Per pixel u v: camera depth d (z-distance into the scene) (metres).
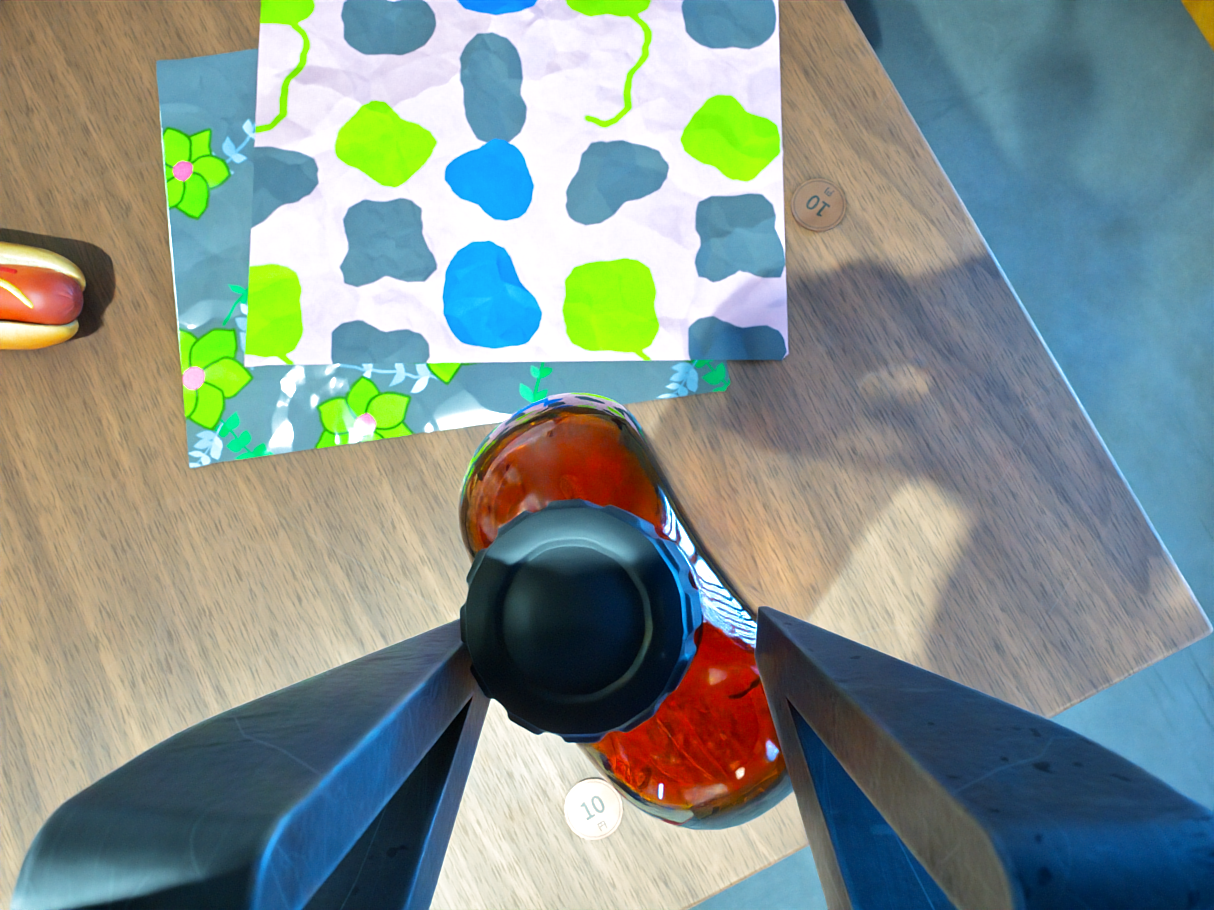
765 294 0.369
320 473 0.367
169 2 0.394
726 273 0.370
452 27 0.386
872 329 0.368
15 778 0.355
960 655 0.351
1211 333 1.289
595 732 0.111
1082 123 1.332
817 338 0.368
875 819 0.110
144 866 0.067
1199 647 1.237
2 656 0.361
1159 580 0.353
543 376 0.368
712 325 0.367
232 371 0.372
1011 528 0.357
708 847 0.345
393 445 0.367
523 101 0.381
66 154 0.386
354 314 0.372
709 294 0.369
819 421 0.364
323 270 0.375
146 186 0.384
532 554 0.115
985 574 0.355
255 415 0.369
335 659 0.358
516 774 0.350
